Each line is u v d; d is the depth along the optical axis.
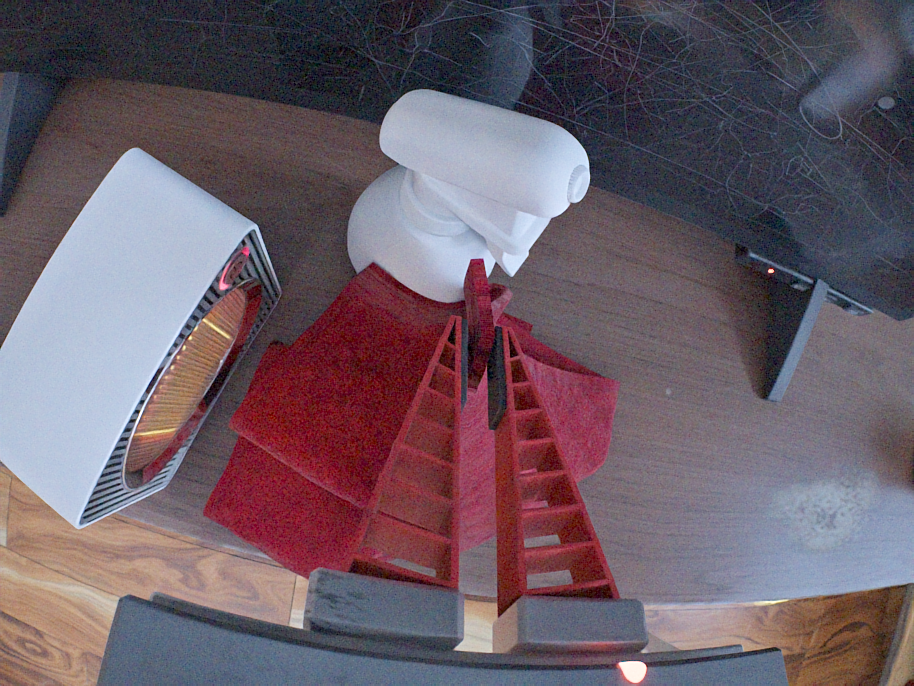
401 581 0.094
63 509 0.173
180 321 0.194
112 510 0.220
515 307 0.394
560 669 0.079
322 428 0.326
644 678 0.080
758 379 0.434
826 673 1.058
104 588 0.766
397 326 0.353
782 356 0.416
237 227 0.204
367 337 0.356
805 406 0.444
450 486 0.117
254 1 0.218
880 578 0.444
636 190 0.340
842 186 0.258
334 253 0.372
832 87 0.189
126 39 0.246
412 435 0.131
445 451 0.130
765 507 0.417
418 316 0.331
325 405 0.333
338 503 0.330
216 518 0.307
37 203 0.326
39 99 0.313
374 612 0.087
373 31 0.236
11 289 0.312
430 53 0.248
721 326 0.432
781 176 0.273
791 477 0.428
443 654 0.087
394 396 0.340
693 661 0.084
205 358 0.276
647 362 0.410
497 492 0.130
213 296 0.215
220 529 0.325
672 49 0.206
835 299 0.401
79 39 0.241
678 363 0.417
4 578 0.708
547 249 0.407
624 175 0.325
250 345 0.350
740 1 0.165
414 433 0.130
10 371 0.173
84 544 0.771
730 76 0.210
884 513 0.456
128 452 0.224
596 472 0.387
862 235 0.300
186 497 0.324
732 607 1.021
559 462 0.129
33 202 0.325
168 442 0.290
